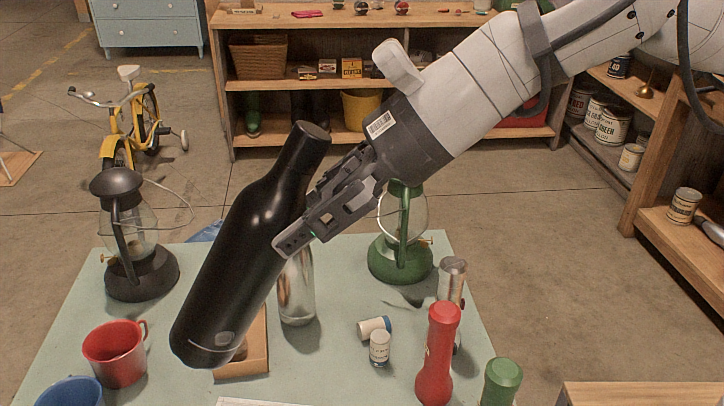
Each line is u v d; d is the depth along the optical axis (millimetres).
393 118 407
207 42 4845
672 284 2202
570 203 2717
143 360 842
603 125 3000
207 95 3855
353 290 1035
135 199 926
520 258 2326
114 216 874
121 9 4247
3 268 2196
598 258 2338
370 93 3172
